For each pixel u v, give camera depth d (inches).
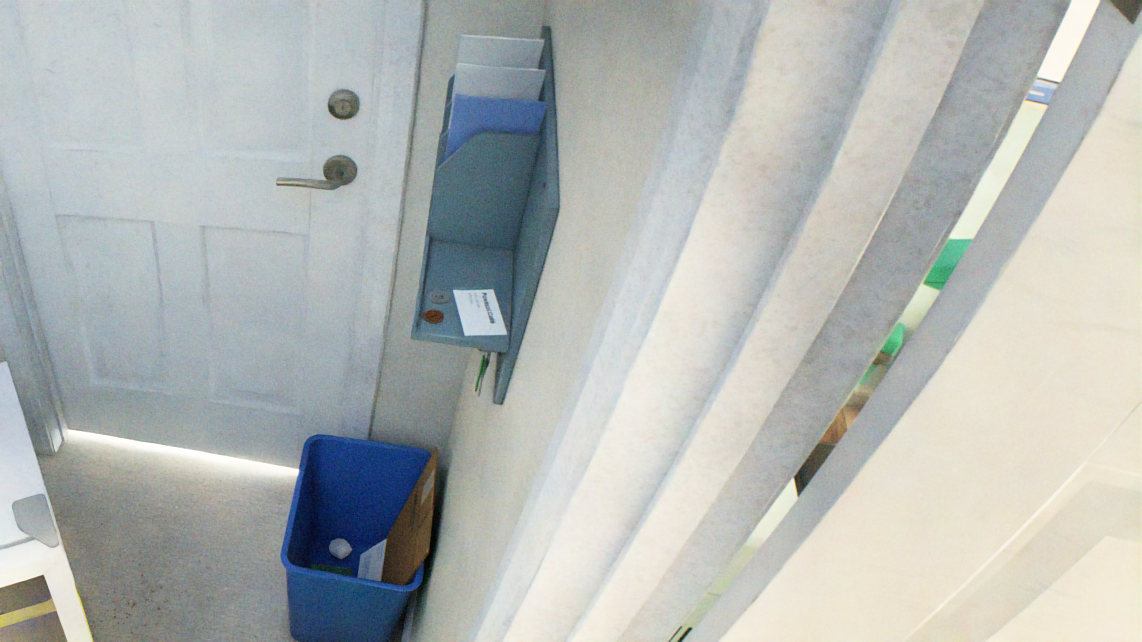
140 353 86.75
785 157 13.48
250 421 88.29
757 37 12.33
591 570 24.29
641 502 21.43
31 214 77.38
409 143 54.53
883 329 14.90
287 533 70.56
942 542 16.24
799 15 11.65
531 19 45.61
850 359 15.75
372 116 56.42
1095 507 13.91
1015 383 12.83
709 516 20.78
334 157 61.35
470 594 40.24
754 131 13.42
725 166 14.14
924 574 17.13
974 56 10.62
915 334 14.33
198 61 60.21
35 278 83.73
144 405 92.78
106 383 92.46
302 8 54.25
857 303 14.80
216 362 84.15
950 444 14.45
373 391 73.10
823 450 31.58
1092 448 12.80
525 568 25.87
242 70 59.10
